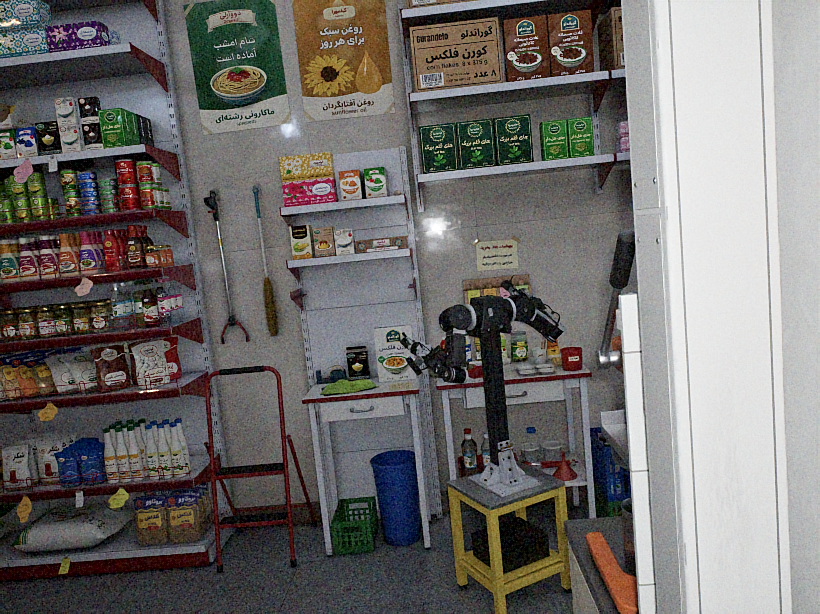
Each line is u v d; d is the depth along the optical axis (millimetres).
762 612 625
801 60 609
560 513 2587
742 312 590
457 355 2432
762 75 564
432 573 2896
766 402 599
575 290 3326
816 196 606
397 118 3259
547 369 3005
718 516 615
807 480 669
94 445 3256
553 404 3405
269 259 3376
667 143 575
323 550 3218
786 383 692
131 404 3446
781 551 616
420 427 3334
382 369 3215
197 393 3236
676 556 642
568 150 2935
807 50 598
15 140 2969
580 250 3300
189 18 3241
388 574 2926
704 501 614
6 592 3125
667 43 564
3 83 3154
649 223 627
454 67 2891
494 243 3313
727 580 622
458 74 2895
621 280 930
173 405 3437
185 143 3321
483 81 2896
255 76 3262
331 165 3027
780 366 595
